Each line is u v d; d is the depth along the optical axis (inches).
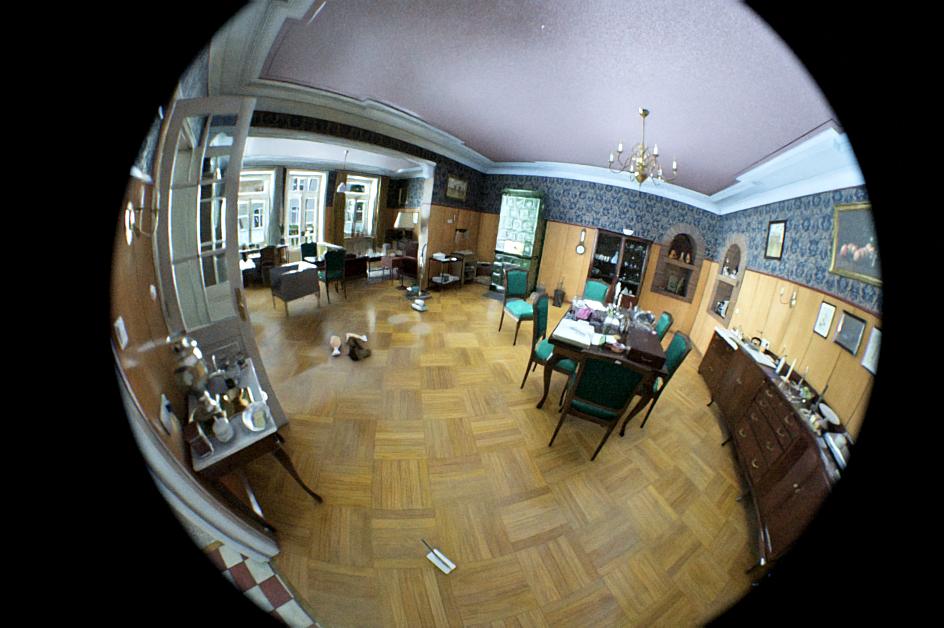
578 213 187.72
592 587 18.95
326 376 72.40
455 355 105.61
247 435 17.57
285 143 96.97
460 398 78.82
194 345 13.69
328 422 53.55
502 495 44.64
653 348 58.57
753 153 40.78
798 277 38.96
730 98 25.48
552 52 41.24
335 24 20.09
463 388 84.40
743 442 38.95
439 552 27.80
